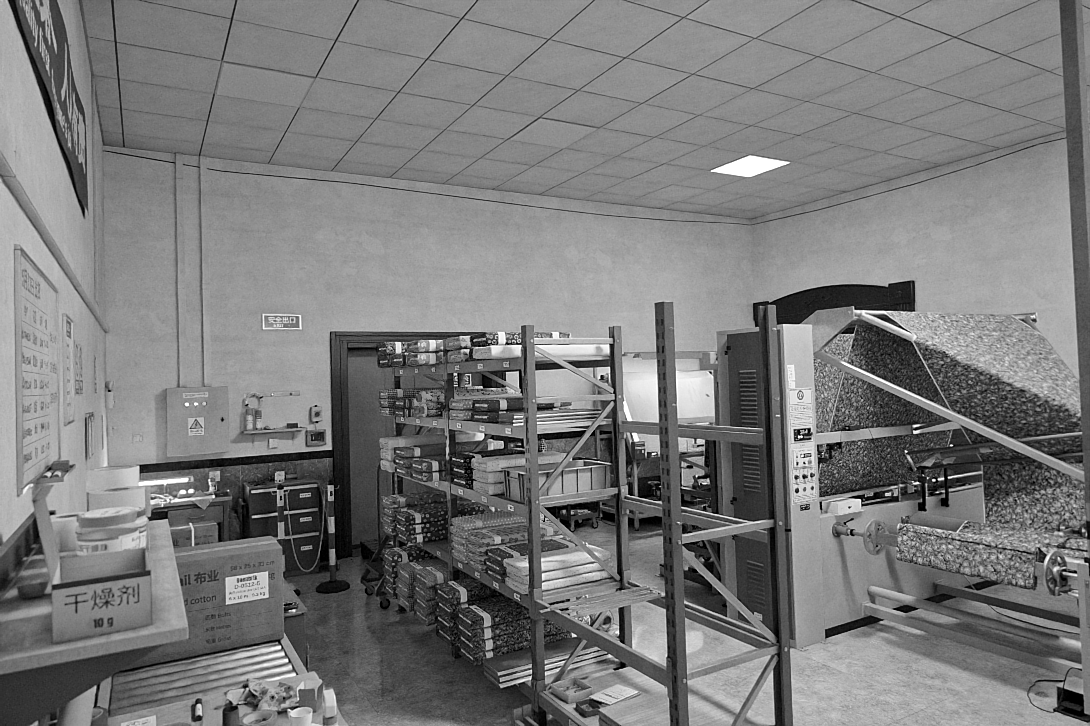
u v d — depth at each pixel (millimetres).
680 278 9372
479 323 7900
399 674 4202
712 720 2916
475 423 4076
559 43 4574
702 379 8943
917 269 7910
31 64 2122
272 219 6854
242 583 2695
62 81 2795
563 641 3887
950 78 5335
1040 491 4383
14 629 957
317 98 5330
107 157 6194
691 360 9410
